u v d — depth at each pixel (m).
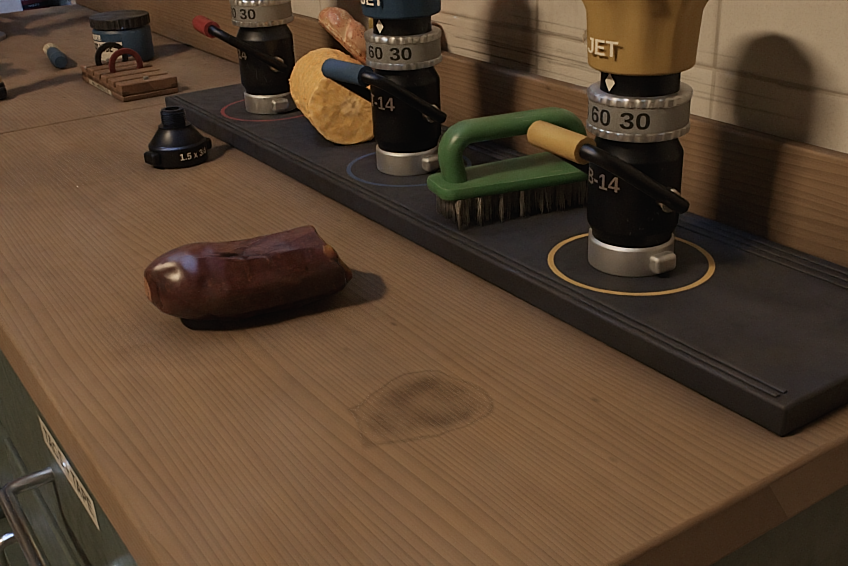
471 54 1.064
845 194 0.707
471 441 0.573
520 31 0.988
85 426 0.605
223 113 1.185
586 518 0.506
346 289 0.769
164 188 1.009
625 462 0.548
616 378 0.631
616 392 0.616
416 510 0.517
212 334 0.709
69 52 1.681
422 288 0.766
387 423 0.594
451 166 0.803
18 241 0.891
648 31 0.634
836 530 0.617
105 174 1.059
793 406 0.557
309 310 0.738
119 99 1.356
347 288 0.771
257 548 0.495
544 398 0.613
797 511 0.559
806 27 0.720
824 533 0.609
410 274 0.790
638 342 0.641
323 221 0.905
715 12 0.784
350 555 0.487
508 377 0.638
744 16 0.761
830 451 0.557
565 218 0.829
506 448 0.565
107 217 0.938
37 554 0.662
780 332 0.633
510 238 0.794
